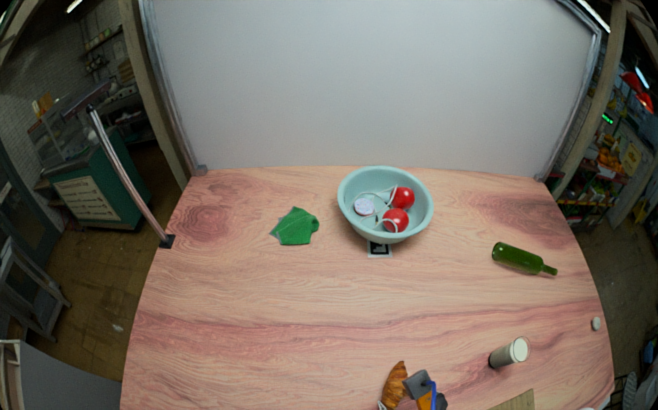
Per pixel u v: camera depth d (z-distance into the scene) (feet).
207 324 1.940
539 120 2.480
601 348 1.171
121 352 3.349
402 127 2.894
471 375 1.550
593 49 1.163
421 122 2.817
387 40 2.067
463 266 2.309
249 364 1.726
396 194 2.687
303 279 2.285
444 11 1.705
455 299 2.074
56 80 3.784
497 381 1.447
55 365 1.262
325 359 1.781
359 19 1.908
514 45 1.778
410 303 2.090
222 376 1.627
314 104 2.696
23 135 2.805
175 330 1.858
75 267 4.575
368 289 2.206
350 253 2.471
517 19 1.500
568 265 2.125
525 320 1.793
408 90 2.504
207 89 2.456
